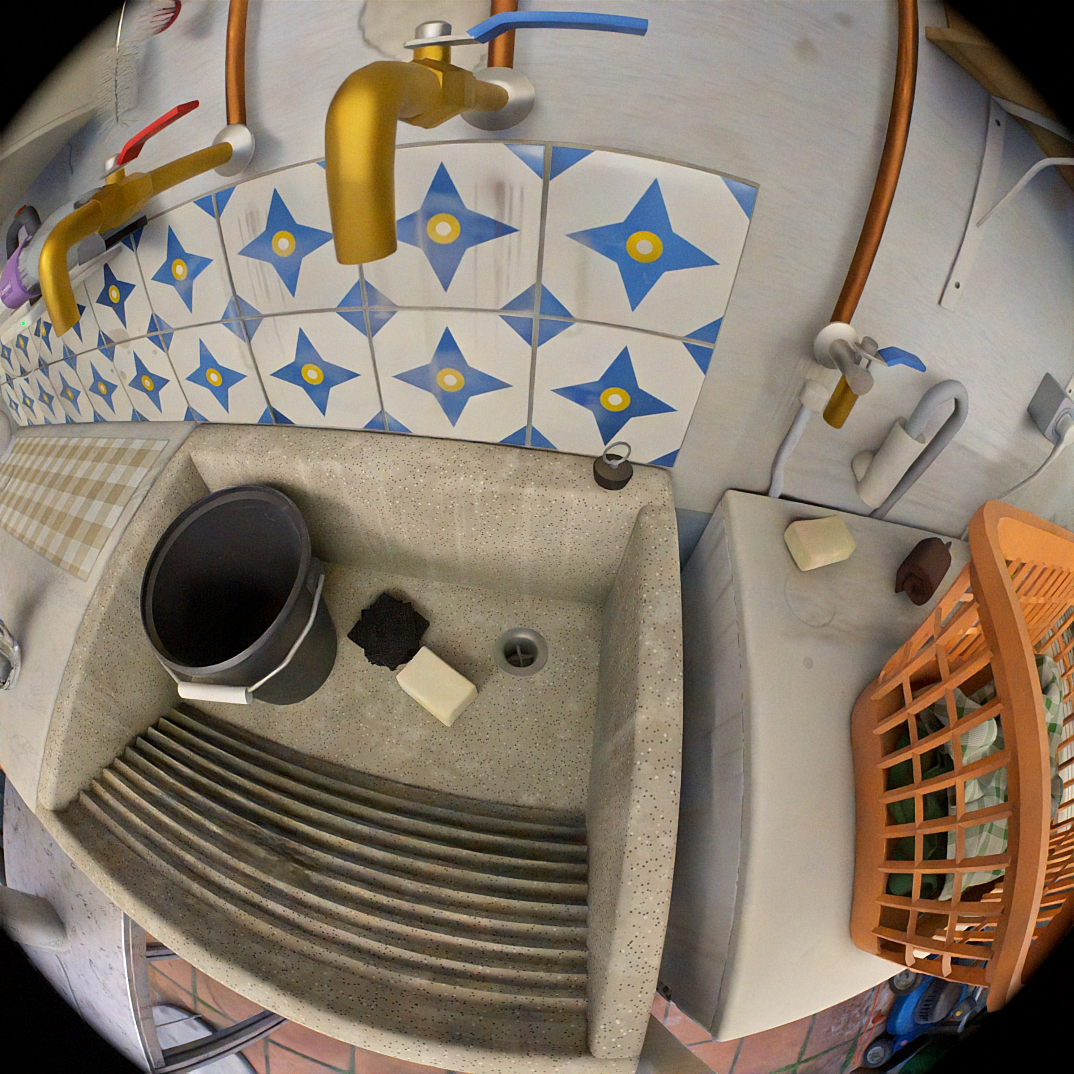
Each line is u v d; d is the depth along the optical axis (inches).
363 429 19.63
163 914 6.22
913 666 9.02
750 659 13.80
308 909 9.99
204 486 19.78
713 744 14.97
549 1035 6.68
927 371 12.32
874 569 16.21
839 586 15.60
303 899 10.21
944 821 5.59
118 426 19.59
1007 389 10.96
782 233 10.42
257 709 18.85
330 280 13.31
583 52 6.94
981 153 4.16
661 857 9.87
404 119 4.45
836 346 11.41
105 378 16.73
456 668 21.49
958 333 10.43
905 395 13.54
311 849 12.47
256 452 18.21
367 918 10.24
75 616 11.87
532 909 12.04
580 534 19.16
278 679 16.19
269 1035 15.13
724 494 18.69
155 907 6.29
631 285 12.70
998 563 5.72
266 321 14.62
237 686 13.51
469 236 11.97
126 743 12.88
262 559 20.44
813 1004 5.51
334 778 16.77
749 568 15.94
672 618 14.57
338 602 23.10
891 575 16.05
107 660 12.51
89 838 7.05
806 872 9.04
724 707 14.87
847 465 17.15
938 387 11.27
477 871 13.47
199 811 12.10
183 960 18.26
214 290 13.22
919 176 6.65
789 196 9.34
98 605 12.49
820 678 13.22
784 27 4.44
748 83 6.67
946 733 6.72
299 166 9.63
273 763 16.52
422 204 11.10
